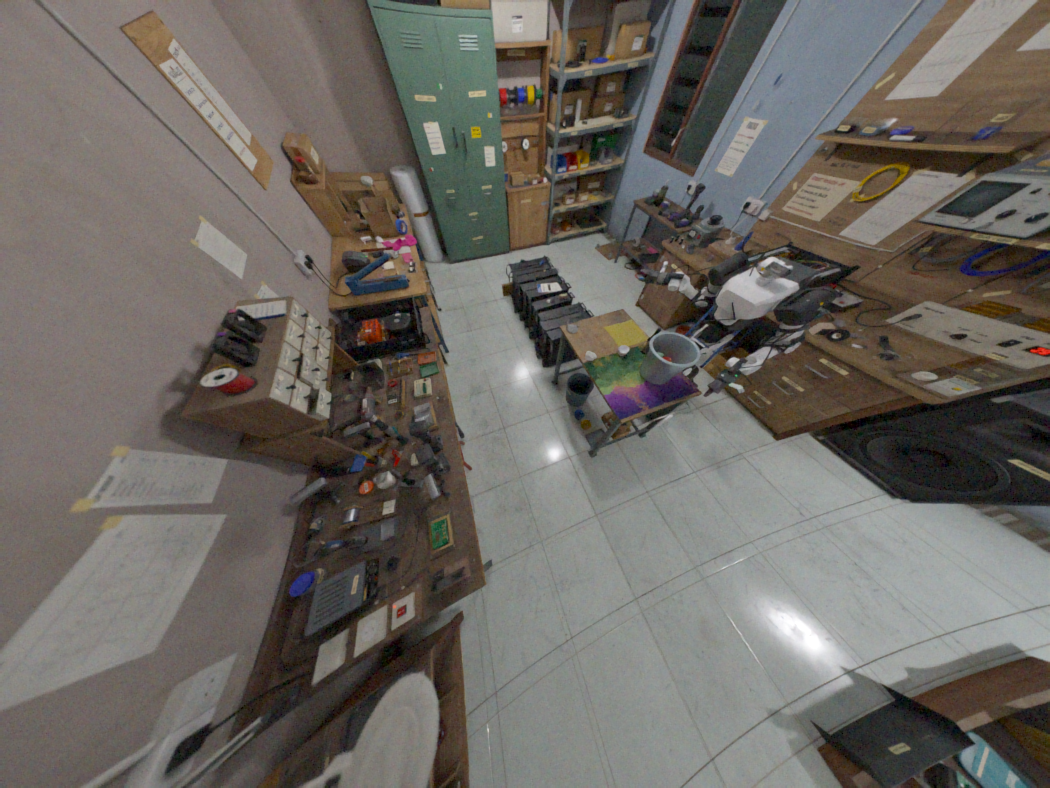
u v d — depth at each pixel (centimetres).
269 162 207.1
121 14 154.4
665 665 153.0
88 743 72.6
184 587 85.2
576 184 399.9
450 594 106.4
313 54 265.0
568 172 356.2
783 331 142.6
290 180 224.6
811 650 161.4
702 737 143.3
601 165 368.6
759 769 141.4
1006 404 167.1
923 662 164.7
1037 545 198.3
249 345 99.3
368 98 286.4
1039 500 170.9
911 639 168.6
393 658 152.0
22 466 71.6
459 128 285.4
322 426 109.2
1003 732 154.3
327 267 225.5
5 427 71.8
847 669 159.6
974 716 149.3
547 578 170.3
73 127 109.1
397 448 141.3
